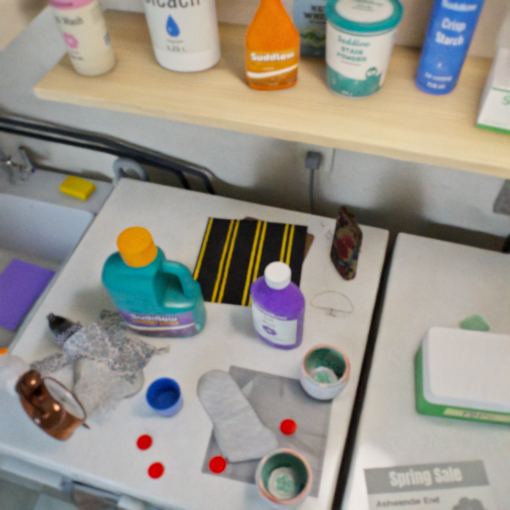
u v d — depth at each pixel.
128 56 0.866
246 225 1.170
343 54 0.715
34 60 1.136
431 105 0.762
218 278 1.093
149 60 0.856
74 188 1.364
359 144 0.726
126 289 0.857
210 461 0.869
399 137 0.724
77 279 1.106
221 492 0.846
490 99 0.684
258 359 0.983
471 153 0.700
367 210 1.236
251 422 0.902
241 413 0.911
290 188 1.251
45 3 0.852
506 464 0.853
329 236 1.149
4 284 1.585
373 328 1.204
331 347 0.900
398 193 1.157
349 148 0.737
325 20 0.785
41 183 1.419
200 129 1.170
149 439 0.895
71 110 1.243
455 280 1.070
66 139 1.304
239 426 0.898
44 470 0.971
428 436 0.886
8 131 1.318
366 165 1.114
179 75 0.828
